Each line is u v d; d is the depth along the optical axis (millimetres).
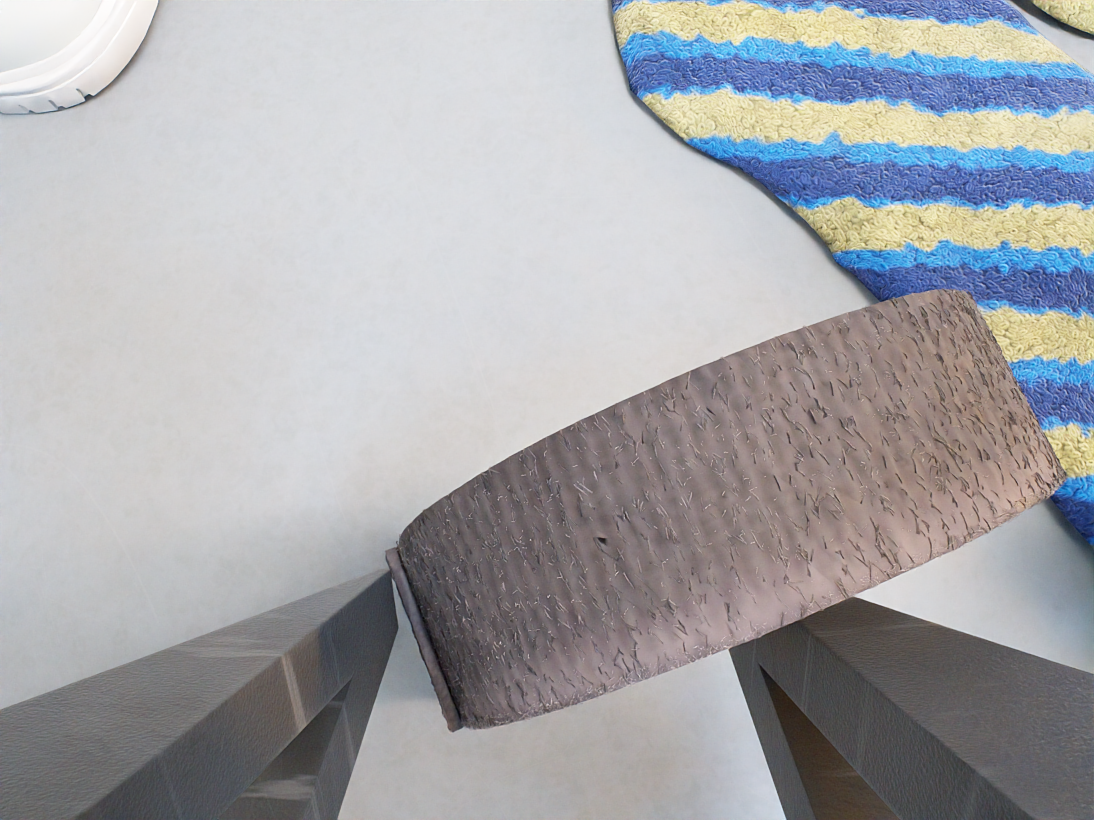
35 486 175
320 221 185
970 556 163
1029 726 57
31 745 59
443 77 192
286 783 88
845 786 85
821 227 175
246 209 187
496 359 177
